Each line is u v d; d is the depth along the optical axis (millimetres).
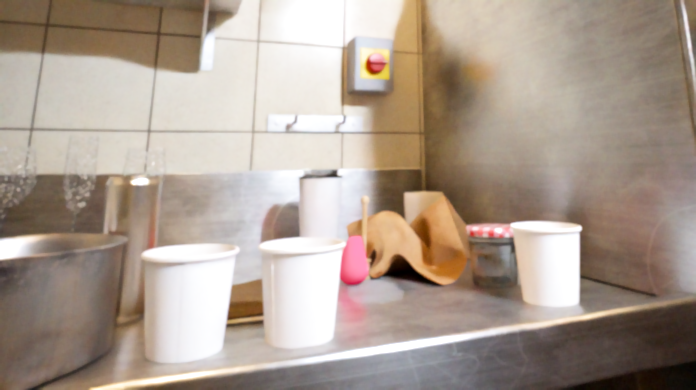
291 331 456
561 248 588
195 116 1089
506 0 959
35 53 1006
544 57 844
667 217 612
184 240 1011
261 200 1080
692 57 602
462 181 1058
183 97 1089
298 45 1209
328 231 948
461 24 1113
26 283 392
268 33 1187
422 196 1031
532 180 849
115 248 456
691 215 583
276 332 459
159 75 1081
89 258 428
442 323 523
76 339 412
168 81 1085
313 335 460
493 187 953
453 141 1106
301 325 457
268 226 1074
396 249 823
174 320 425
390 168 1203
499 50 967
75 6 1051
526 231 599
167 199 1016
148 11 1102
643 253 639
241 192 1069
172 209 1015
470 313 558
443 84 1170
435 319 537
